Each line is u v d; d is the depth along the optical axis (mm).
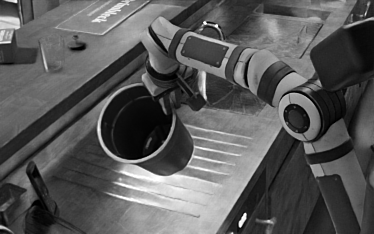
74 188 1448
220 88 2285
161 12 2204
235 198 1459
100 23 2071
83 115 1718
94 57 1798
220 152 1664
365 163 3213
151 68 995
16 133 1341
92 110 1763
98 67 1731
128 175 1528
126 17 2136
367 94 4013
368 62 553
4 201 1342
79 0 2312
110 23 2074
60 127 1619
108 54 1825
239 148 1688
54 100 1518
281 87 783
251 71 802
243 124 1820
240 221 1580
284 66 802
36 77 1642
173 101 1126
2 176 1363
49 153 1550
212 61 847
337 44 564
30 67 1703
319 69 592
